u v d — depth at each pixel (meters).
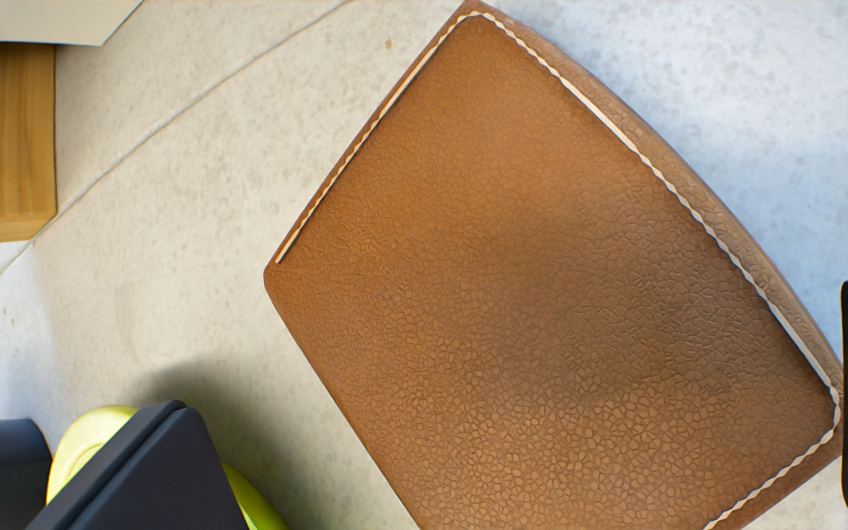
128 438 0.072
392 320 0.143
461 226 0.129
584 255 0.116
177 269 0.214
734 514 0.109
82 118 0.244
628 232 0.110
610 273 0.114
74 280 0.263
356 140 0.141
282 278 0.160
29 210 0.253
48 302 0.283
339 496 0.188
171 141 0.207
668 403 0.113
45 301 0.286
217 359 0.209
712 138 0.114
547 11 0.126
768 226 0.111
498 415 0.133
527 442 0.130
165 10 0.200
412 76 0.127
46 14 0.187
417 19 0.144
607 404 0.119
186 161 0.203
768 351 0.101
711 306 0.105
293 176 0.176
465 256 0.130
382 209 0.139
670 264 0.107
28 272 0.296
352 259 0.146
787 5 0.096
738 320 0.103
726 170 0.114
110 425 0.194
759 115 0.107
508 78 0.116
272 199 0.182
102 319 0.251
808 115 0.101
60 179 0.262
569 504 0.127
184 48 0.196
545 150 0.116
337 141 0.165
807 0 0.094
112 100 0.227
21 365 0.318
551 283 0.121
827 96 0.098
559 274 0.120
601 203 0.112
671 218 0.106
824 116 0.099
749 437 0.105
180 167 0.205
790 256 0.110
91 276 0.252
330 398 0.183
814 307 0.109
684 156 0.118
